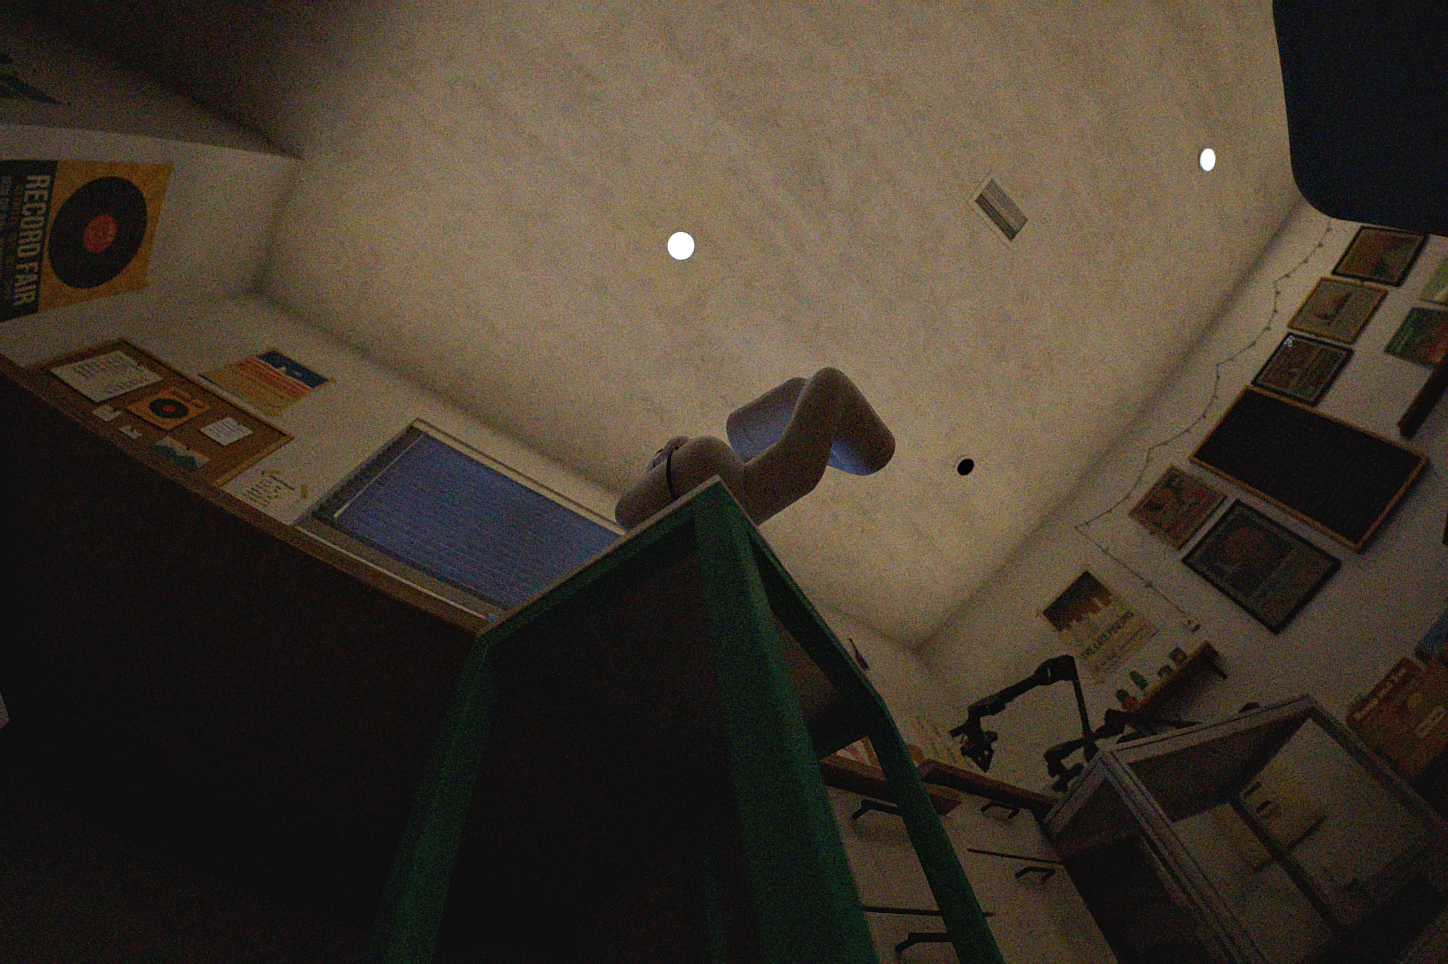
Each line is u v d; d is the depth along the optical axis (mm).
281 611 463
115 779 474
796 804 175
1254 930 1267
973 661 3087
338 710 536
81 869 450
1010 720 2675
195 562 424
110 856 492
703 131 1934
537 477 2272
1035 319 2476
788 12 1733
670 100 1861
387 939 224
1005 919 753
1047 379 2648
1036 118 1998
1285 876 1279
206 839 510
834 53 1825
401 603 475
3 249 728
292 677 506
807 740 219
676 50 1769
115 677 480
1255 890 1341
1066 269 2361
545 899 808
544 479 2297
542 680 484
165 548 412
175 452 1092
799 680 543
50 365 942
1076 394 2713
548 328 2242
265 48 1491
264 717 532
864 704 534
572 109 1832
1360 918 691
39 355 938
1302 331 2043
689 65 1803
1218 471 2209
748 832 177
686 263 2184
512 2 1599
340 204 1856
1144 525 2493
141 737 535
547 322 2229
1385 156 416
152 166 1063
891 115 1964
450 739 352
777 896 152
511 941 749
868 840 631
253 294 1899
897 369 2530
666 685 523
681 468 658
